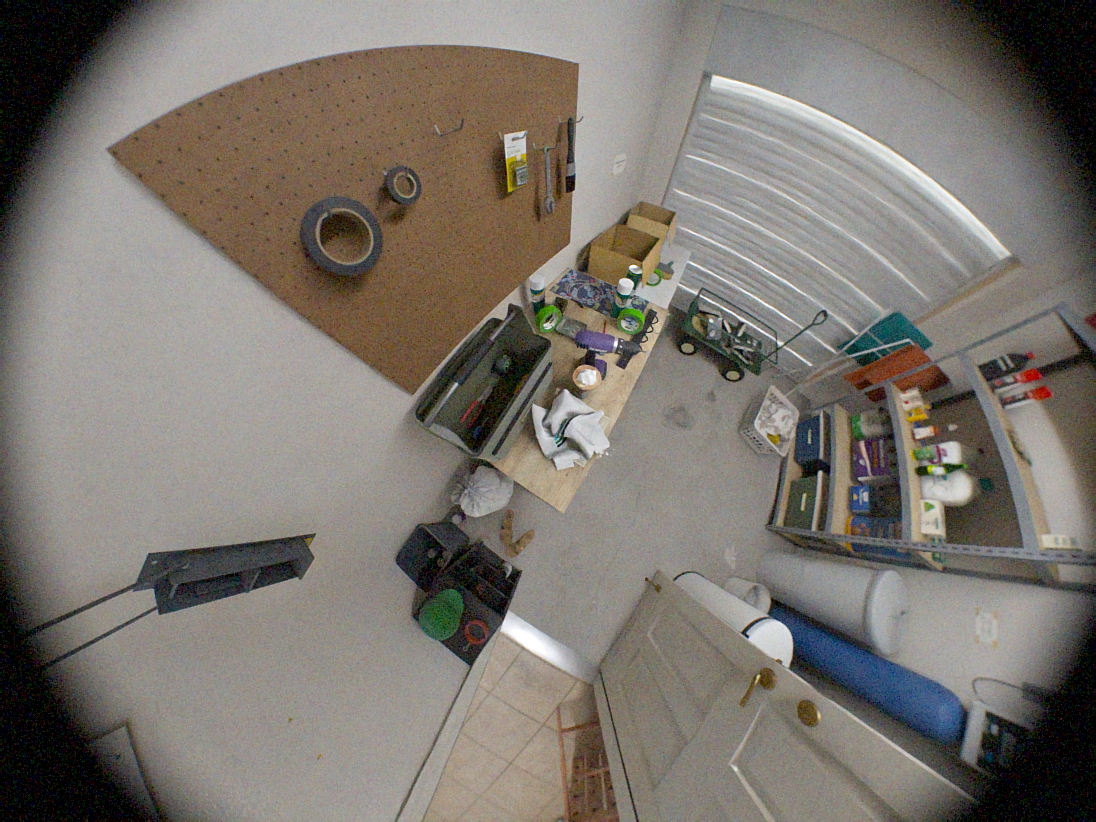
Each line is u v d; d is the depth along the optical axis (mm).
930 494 391
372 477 584
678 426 1589
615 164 813
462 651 613
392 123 184
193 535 147
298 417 312
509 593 950
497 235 529
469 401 733
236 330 170
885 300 770
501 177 413
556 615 1080
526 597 1128
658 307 937
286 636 283
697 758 248
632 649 841
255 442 242
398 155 224
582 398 735
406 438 667
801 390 1692
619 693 663
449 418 666
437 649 592
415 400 629
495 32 169
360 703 268
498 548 1255
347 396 406
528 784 527
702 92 632
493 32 167
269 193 125
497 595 847
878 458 724
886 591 383
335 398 379
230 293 147
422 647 562
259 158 96
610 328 876
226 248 115
